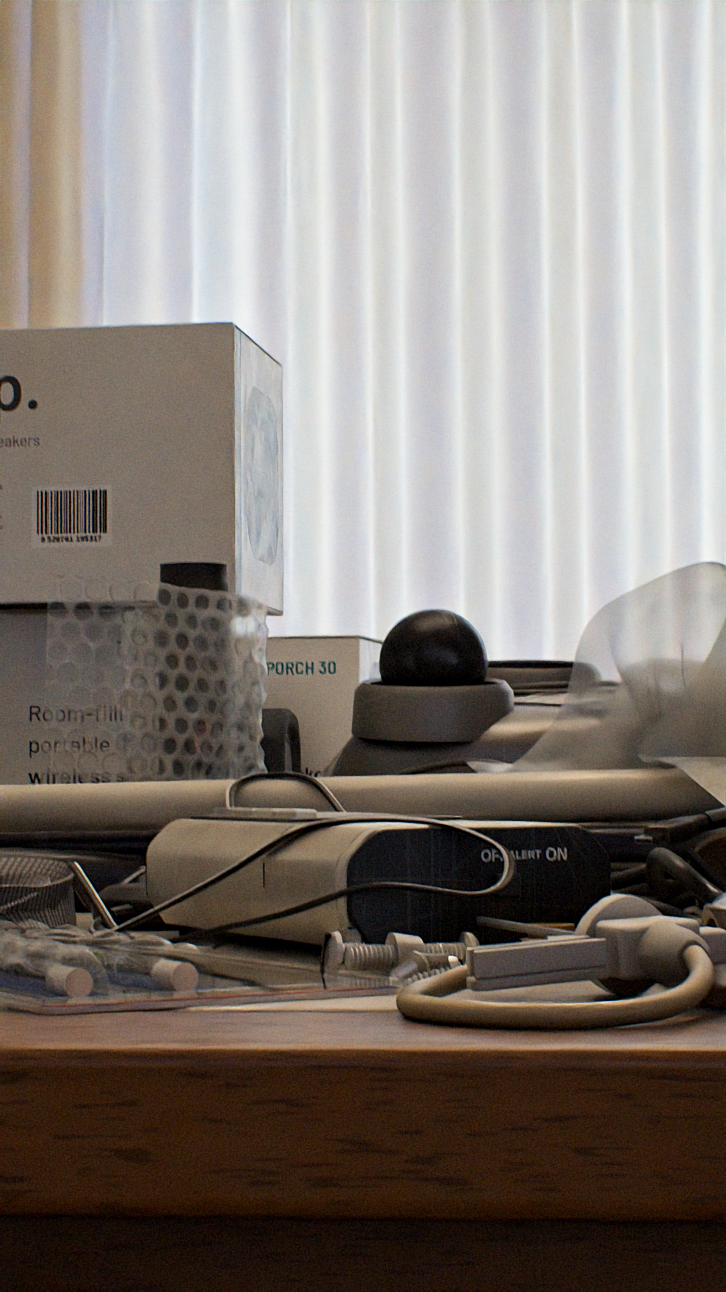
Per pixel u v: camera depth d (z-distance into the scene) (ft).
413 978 1.997
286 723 4.882
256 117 10.845
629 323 10.512
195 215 10.777
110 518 4.200
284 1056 1.611
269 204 10.843
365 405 10.741
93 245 10.908
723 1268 1.678
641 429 10.443
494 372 10.571
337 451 10.761
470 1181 1.594
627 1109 1.588
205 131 10.677
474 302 10.520
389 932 2.246
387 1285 1.696
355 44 10.835
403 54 10.760
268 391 4.491
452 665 3.573
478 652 3.604
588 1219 1.600
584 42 10.733
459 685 3.585
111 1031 1.693
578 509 10.450
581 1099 1.590
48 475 4.219
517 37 10.771
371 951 2.090
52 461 4.220
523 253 10.733
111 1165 1.614
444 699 3.537
